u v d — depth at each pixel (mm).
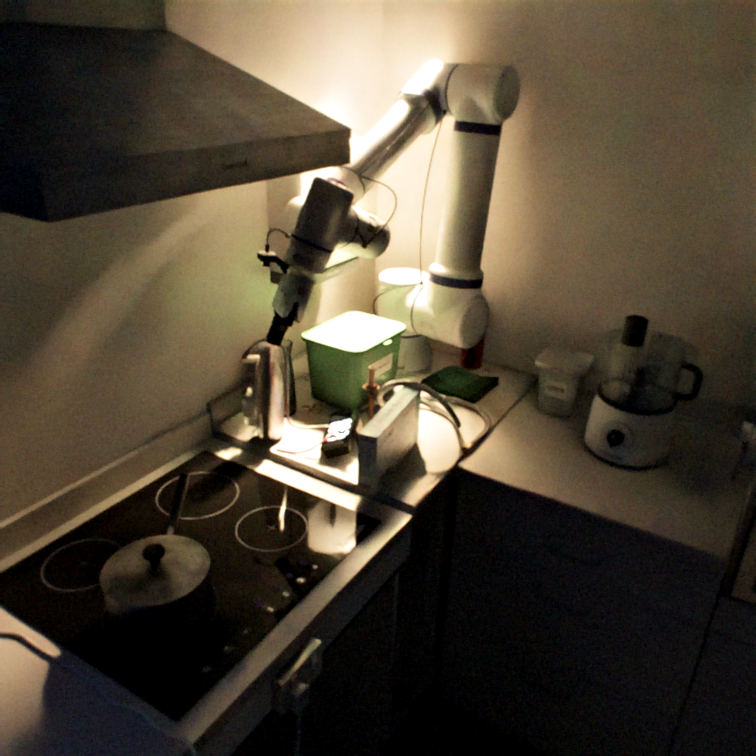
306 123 1126
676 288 1857
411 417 1681
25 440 1358
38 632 1189
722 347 1849
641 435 1639
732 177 1697
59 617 1217
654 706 1638
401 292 2037
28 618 1212
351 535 1447
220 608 1248
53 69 877
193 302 1655
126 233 1440
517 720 1896
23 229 1246
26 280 1275
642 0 1666
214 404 1780
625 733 1713
